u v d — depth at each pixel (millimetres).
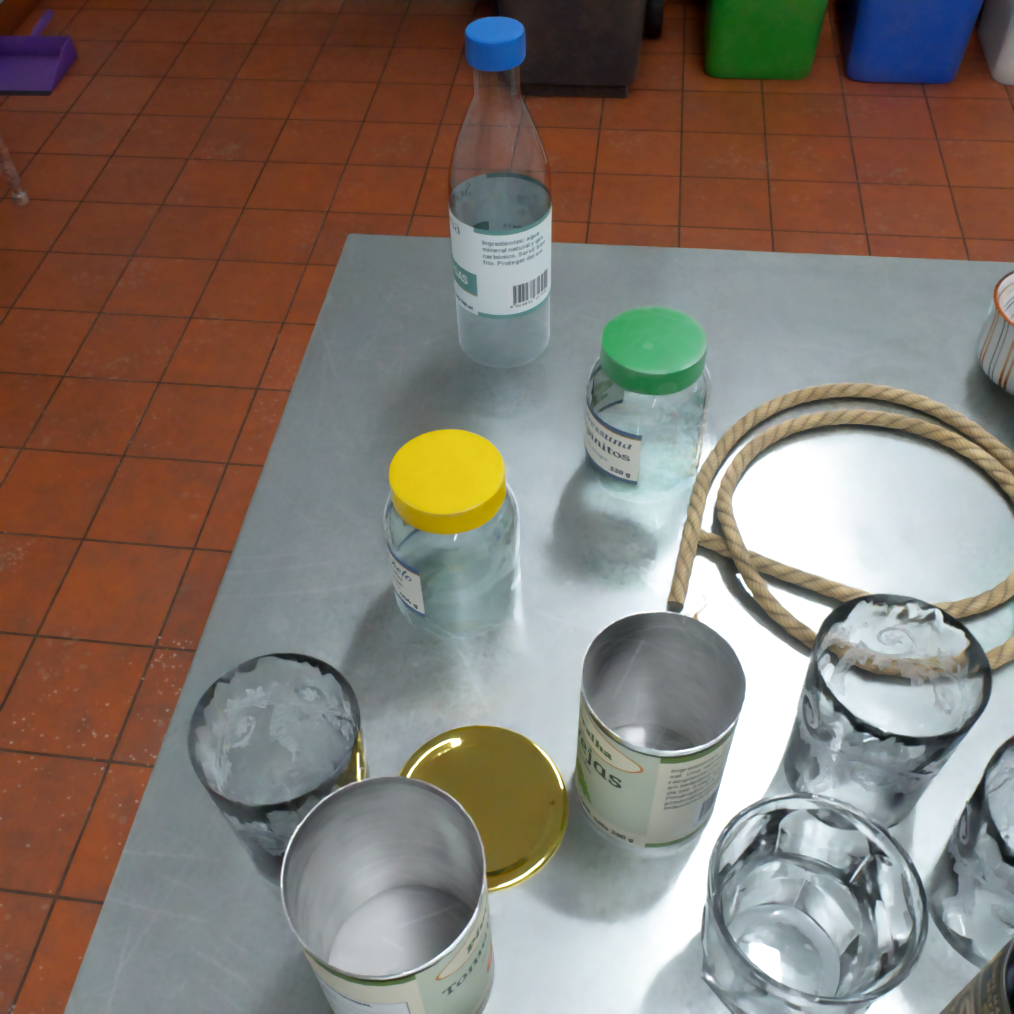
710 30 2694
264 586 617
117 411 2043
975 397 692
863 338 734
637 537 628
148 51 3016
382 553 629
